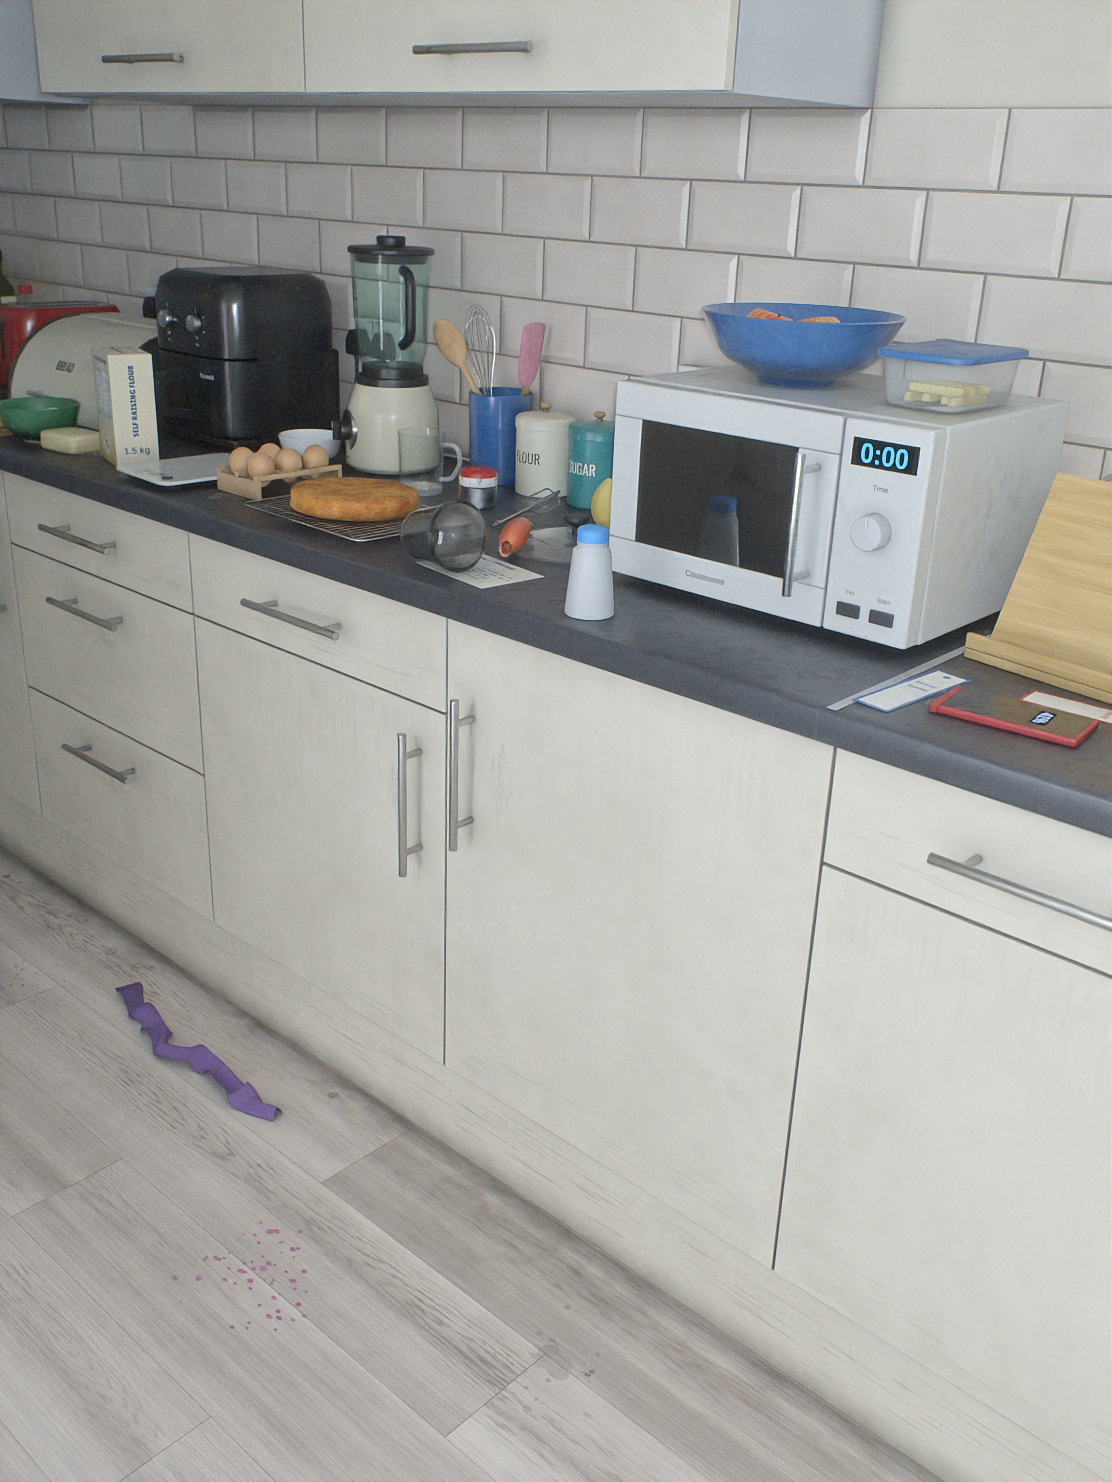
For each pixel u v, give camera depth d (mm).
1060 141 1726
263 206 2790
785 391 1714
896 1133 1545
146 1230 1971
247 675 2193
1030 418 1654
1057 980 1360
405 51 1977
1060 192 1745
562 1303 1873
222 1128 2183
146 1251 1934
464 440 2573
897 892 1467
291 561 2002
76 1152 2119
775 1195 1697
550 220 2303
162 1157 2115
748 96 1727
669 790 1644
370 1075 2264
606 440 2204
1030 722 1398
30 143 3309
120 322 2861
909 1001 1487
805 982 1579
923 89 1833
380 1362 1770
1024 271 1798
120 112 3034
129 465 2341
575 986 1850
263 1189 2058
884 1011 1513
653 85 1714
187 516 2156
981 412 1612
